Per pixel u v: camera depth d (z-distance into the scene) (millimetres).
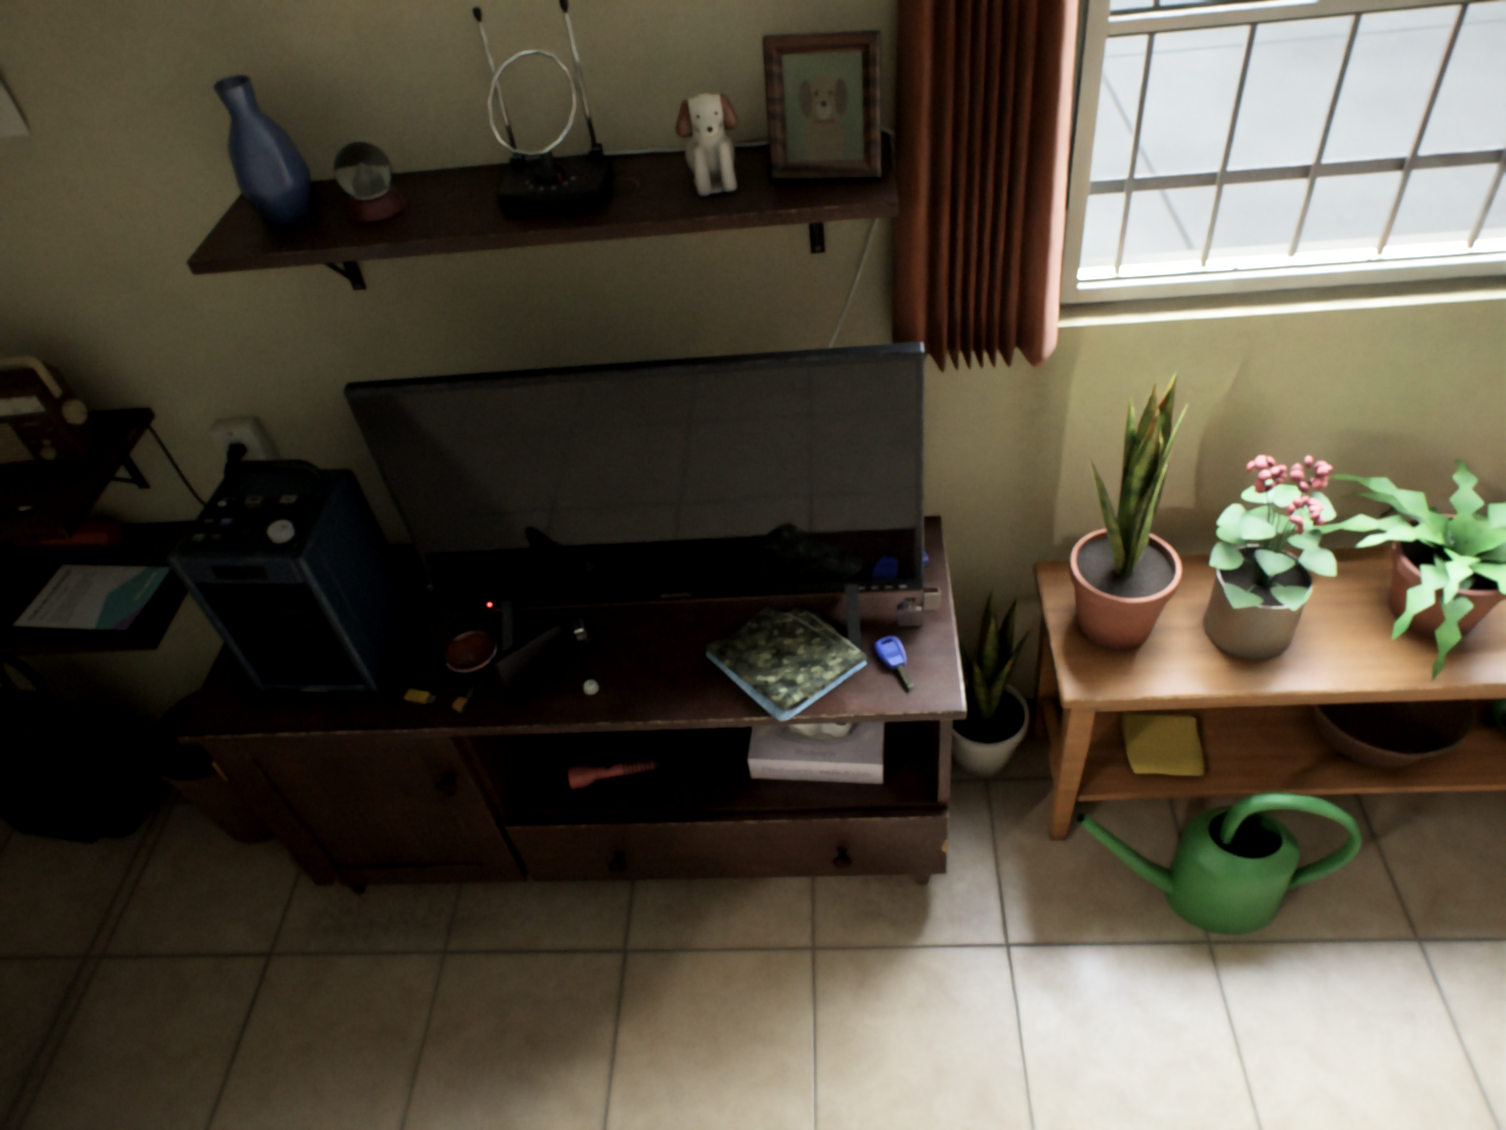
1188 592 1753
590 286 1547
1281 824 1741
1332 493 1774
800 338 1598
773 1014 1798
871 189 1252
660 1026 1804
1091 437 1710
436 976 1909
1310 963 1762
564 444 1418
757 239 1485
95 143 1418
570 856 1847
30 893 2122
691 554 1557
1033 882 1914
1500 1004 1688
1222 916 1771
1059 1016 1746
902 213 1383
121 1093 1822
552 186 1290
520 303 1572
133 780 2166
